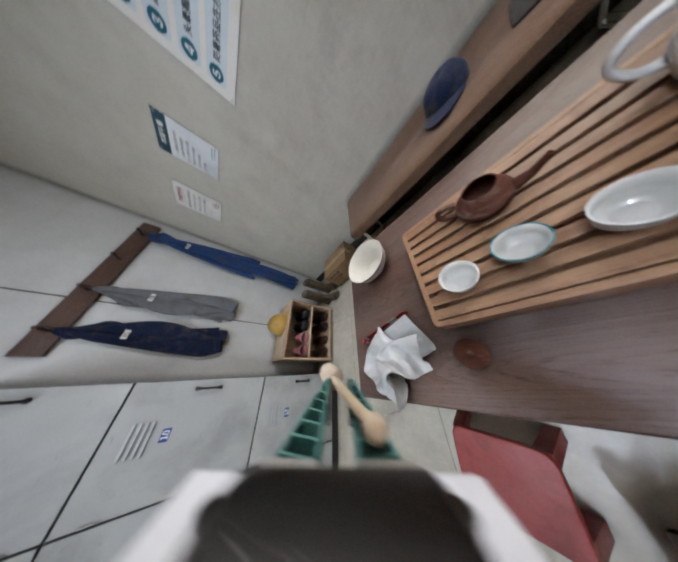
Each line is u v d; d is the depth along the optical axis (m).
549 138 0.242
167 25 0.588
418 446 0.717
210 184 1.083
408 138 0.785
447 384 0.300
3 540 0.430
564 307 0.215
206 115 0.797
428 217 0.388
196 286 1.304
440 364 0.319
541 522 0.332
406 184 0.731
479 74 0.531
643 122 0.178
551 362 0.212
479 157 0.372
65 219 1.009
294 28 0.605
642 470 0.352
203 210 1.243
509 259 0.234
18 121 0.791
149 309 1.034
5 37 0.599
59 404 0.553
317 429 0.082
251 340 1.394
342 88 0.738
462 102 0.563
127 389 0.653
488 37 0.544
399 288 0.460
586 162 0.204
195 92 0.732
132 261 1.124
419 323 0.380
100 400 0.605
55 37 0.603
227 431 0.783
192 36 0.609
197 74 0.686
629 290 0.175
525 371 0.228
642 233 0.161
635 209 0.165
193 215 1.284
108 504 0.535
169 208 1.223
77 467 0.529
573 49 0.659
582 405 0.186
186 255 1.352
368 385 0.454
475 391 0.265
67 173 0.994
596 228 0.184
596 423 0.176
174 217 1.293
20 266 0.841
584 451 0.410
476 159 0.377
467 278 0.275
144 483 0.591
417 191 1.180
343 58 0.667
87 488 0.525
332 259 1.597
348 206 1.192
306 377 1.149
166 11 0.566
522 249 0.227
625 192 0.167
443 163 1.024
